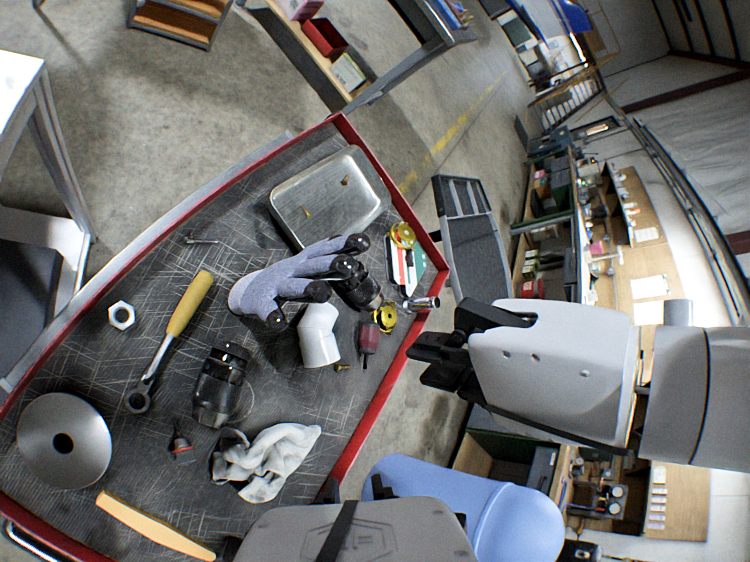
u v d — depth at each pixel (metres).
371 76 2.085
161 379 0.299
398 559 0.078
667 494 1.103
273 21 1.482
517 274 3.043
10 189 0.571
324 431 0.443
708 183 2.626
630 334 0.120
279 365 0.413
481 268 1.194
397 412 1.733
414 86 2.527
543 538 0.802
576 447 1.558
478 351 0.173
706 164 2.811
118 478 0.232
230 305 0.365
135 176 0.935
